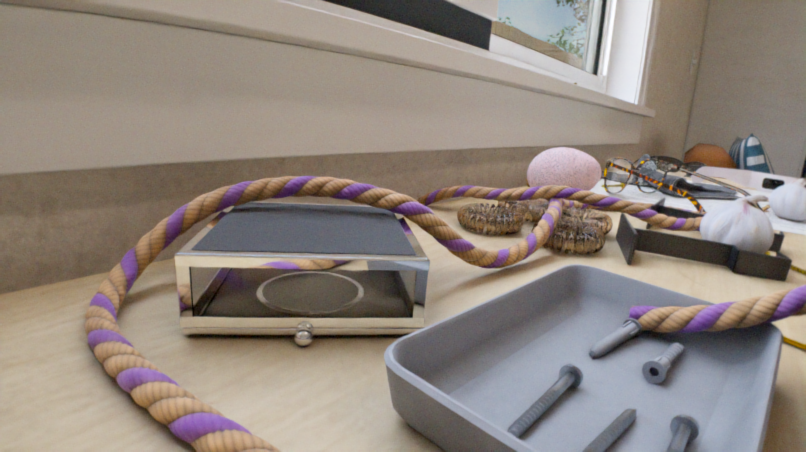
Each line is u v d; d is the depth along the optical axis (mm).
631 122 1196
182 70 260
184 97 265
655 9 1207
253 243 163
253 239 167
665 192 604
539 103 678
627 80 1243
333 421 121
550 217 288
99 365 133
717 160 1248
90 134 228
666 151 1930
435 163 520
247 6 254
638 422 122
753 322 150
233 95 290
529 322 174
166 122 259
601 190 585
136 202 270
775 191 490
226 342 155
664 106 1666
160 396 109
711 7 2229
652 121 1523
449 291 218
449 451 106
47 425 105
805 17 1968
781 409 134
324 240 174
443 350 138
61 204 236
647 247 300
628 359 157
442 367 137
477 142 554
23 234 223
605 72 1220
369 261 158
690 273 271
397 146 435
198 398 113
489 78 499
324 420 121
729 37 2202
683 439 108
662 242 296
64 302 170
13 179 214
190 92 267
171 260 227
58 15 203
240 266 151
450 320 141
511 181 693
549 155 456
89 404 115
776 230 425
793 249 351
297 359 149
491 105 562
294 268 154
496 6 566
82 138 225
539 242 267
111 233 261
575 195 336
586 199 333
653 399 133
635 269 271
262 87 306
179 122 266
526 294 174
